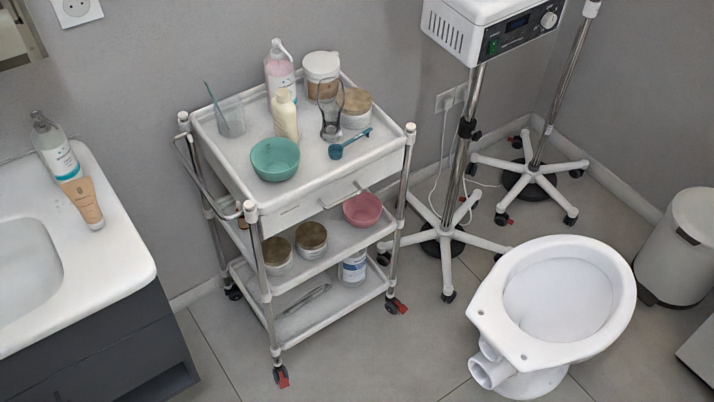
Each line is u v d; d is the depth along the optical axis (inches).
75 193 45.05
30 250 51.23
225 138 57.50
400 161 59.19
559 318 74.07
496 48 55.66
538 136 103.71
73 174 50.36
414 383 75.43
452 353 78.06
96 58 51.14
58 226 48.21
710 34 72.49
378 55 71.33
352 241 66.39
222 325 80.01
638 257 84.61
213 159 57.82
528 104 100.96
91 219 46.81
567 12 88.34
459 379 75.87
